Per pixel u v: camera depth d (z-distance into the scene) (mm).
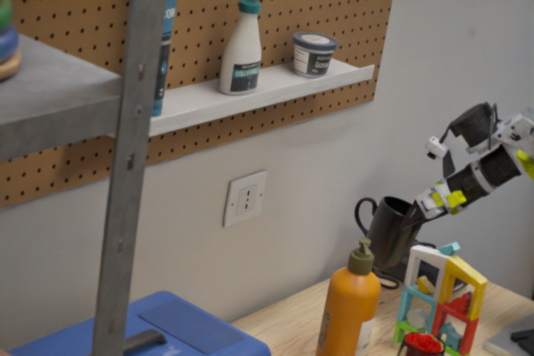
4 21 964
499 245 2918
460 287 2313
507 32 2554
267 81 1835
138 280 1875
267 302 2188
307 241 2220
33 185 1592
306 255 2235
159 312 1708
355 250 1909
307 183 2151
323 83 1852
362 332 1929
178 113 1612
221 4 1759
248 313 2152
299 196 2146
